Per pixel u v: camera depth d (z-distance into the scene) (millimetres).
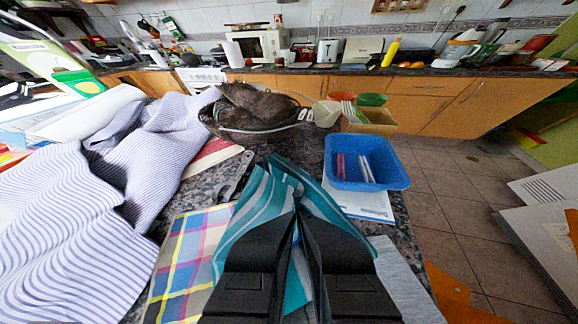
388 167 231
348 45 1141
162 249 184
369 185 189
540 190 941
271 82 1257
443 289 697
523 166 1258
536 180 967
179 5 1316
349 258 52
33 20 1218
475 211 982
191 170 280
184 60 1321
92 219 180
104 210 188
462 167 1276
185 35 1526
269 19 1268
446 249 827
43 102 319
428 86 1027
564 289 637
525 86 912
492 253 804
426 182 1173
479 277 732
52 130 271
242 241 60
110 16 1520
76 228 172
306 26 1256
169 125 308
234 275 51
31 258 147
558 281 655
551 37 904
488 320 334
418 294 146
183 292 153
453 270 757
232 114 238
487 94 993
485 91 980
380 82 1071
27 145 280
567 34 1004
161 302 152
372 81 1077
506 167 1257
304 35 1313
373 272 50
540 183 947
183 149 260
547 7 925
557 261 669
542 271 709
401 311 136
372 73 1010
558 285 654
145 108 341
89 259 143
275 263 52
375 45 1105
